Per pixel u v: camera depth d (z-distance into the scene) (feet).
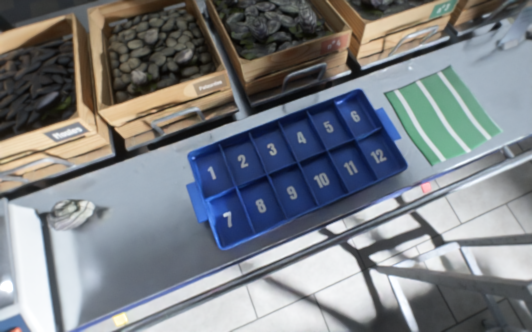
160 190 1.959
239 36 2.189
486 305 4.341
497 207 4.855
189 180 1.986
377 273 4.470
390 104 2.218
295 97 2.564
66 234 1.850
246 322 4.212
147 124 2.017
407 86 2.270
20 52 2.286
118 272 1.779
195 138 2.093
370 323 4.234
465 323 4.254
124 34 2.285
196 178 1.895
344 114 2.166
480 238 3.781
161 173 2.000
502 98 2.254
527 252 4.614
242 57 2.141
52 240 1.836
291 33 2.237
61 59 2.198
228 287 1.935
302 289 4.376
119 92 2.026
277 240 1.862
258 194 1.948
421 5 2.239
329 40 2.020
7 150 1.741
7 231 1.550
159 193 1.952
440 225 4.737
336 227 4.700
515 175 5.055
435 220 4.764
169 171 2.006
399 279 4.446
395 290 3.982
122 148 2.372
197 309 4.258
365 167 2.027
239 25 2.256
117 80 2.075
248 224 1.880
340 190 1.967
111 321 4.185
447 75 2.313
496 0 2.386
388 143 2.058
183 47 2.153
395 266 3.925
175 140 2.404
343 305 4.310
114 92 2.159
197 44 2.252
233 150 2.053
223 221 1.884
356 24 2.143
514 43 2.406
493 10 2.487
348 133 2.094
